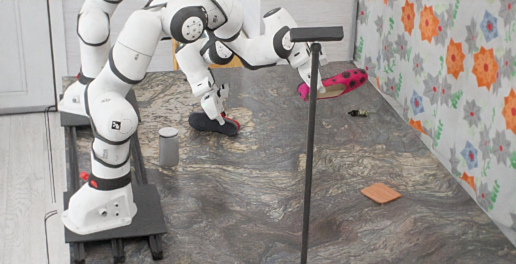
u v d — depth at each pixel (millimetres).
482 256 2524
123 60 2408
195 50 3106
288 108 3443
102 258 2463
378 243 2570
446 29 3022
